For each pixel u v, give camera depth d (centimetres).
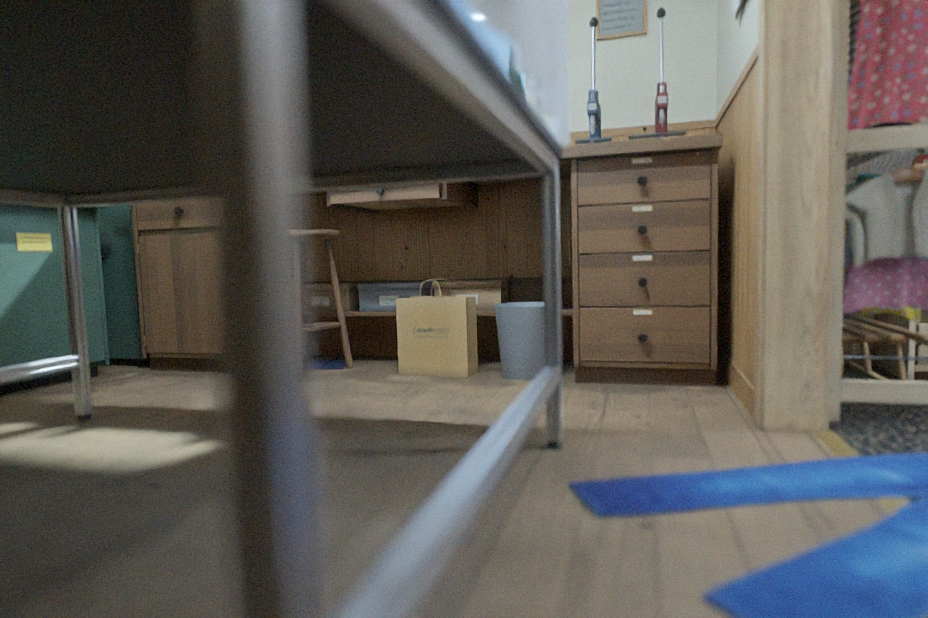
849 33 174.8
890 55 167.7
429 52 60.5
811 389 163.8
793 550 100.4
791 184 160.8
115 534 114.2
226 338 34.3
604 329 229.0
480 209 299.8
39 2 55.1
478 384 240.3
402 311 262.1
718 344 263.2
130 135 110.9
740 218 204.1
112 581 97.0
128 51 68.1
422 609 86.6
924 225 168.3
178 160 138.2
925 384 166.7
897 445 151.6
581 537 107.3
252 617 35.6
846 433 162.6
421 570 56.1
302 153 134.2
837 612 81.6
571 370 263.8
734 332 218.3
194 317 282.1
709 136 209.1
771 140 161.2
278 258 34.1
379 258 317.6
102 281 284.1
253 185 33.0
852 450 148.5
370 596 50.9
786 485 126.2
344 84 83.2
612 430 172.1
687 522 112.0
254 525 35.6
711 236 215.5
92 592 93.9
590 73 279.3
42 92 82.7
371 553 103.8
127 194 187.7
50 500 132.2
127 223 301.8
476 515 117.8
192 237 278.4
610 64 276.4
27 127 102.4
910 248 172.0
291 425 36.3
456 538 66.9
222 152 33.3
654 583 91.6
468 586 92.3
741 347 203.3
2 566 103.1
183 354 288.2
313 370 283.9
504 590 91.0
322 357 321.6
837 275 170.1
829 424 171.4
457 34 66.0
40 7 56.1
